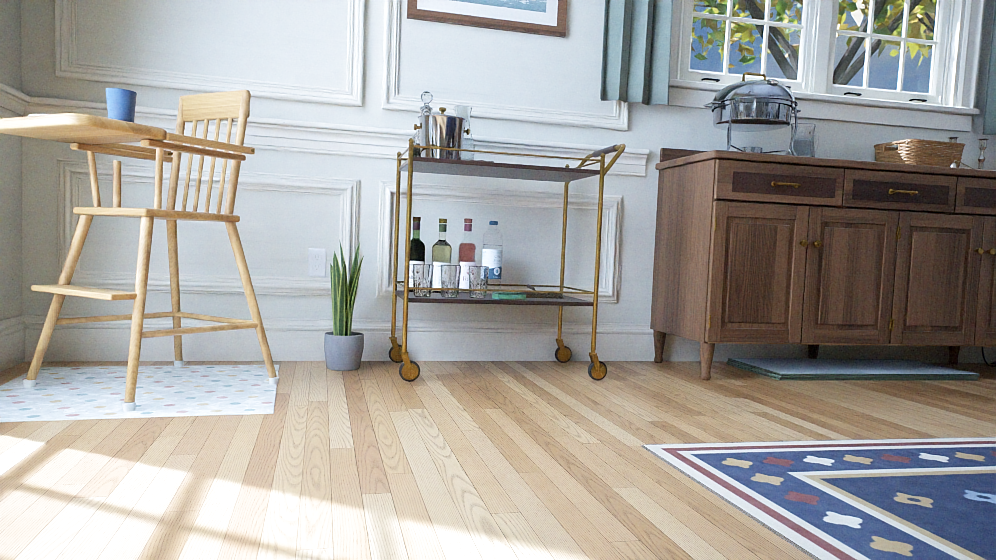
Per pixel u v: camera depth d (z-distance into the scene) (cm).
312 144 286.7
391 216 295.4
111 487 139.6
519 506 137.2
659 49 311.8
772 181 281.7
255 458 160.4
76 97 266.5
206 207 240.0
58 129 196.3
